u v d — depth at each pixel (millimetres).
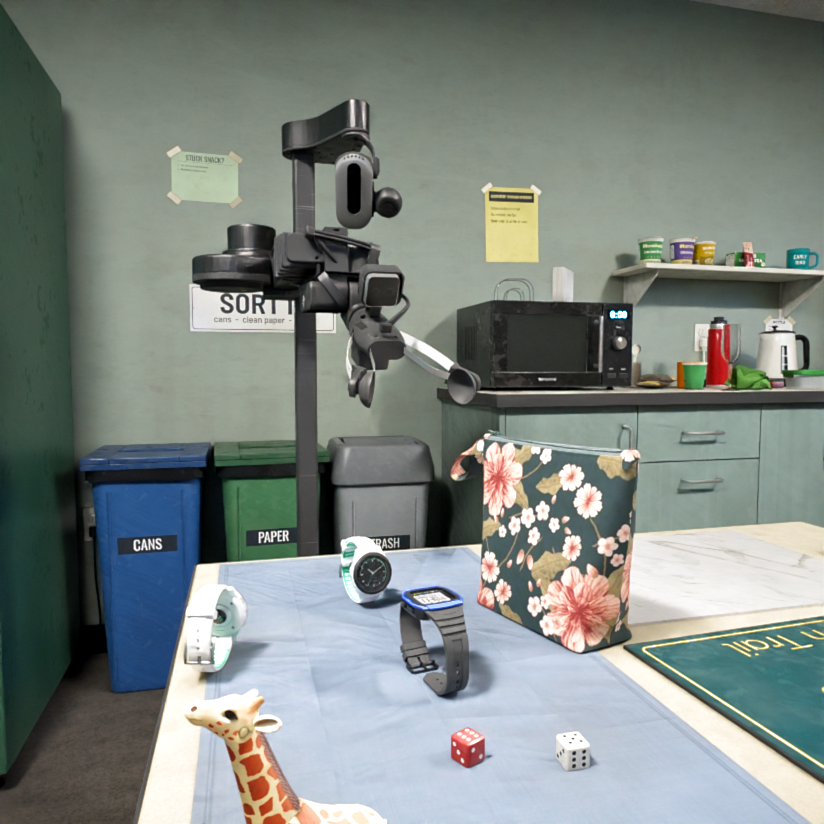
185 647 497
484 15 2472
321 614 645
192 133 2245
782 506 2240
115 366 2233
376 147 2404
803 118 2856
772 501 2228
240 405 2344
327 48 2337
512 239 2558
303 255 882
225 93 2263
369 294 826
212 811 359
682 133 2713
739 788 379
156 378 2268
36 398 1769
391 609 658
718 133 2756
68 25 2130
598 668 529
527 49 2523
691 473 2141
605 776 390
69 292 2183
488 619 632
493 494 670
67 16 2128
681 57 2689
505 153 2528
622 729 441
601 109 2616
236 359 2330
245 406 2349
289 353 2375
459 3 2445
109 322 2219
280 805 236
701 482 2104
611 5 2597
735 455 2179
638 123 2660
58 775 1600
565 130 2584
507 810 360
